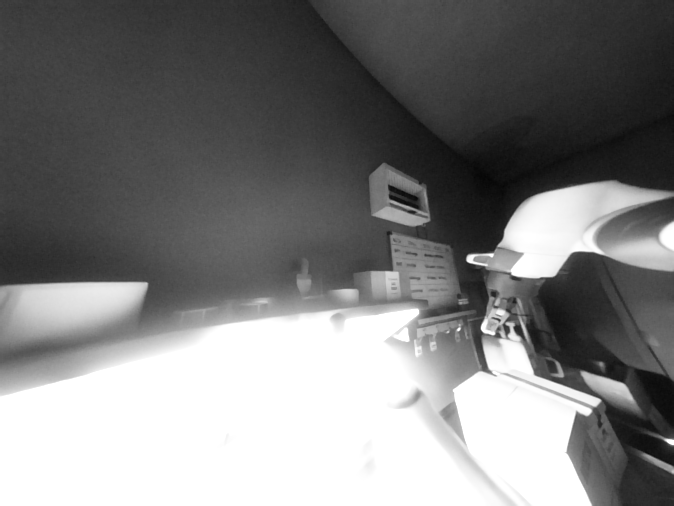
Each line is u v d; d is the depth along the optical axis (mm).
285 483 253
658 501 681
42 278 366
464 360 1138
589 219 336
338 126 867
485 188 2010
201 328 264
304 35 828
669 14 1146
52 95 419
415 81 1139
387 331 728
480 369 1197
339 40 960
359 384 683
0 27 416
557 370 1392
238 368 480
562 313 1922
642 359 1689
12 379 202
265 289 548
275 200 618
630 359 1718
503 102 1336
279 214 617
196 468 425
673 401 1635
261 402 490
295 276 456
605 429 759
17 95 402
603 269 1785
